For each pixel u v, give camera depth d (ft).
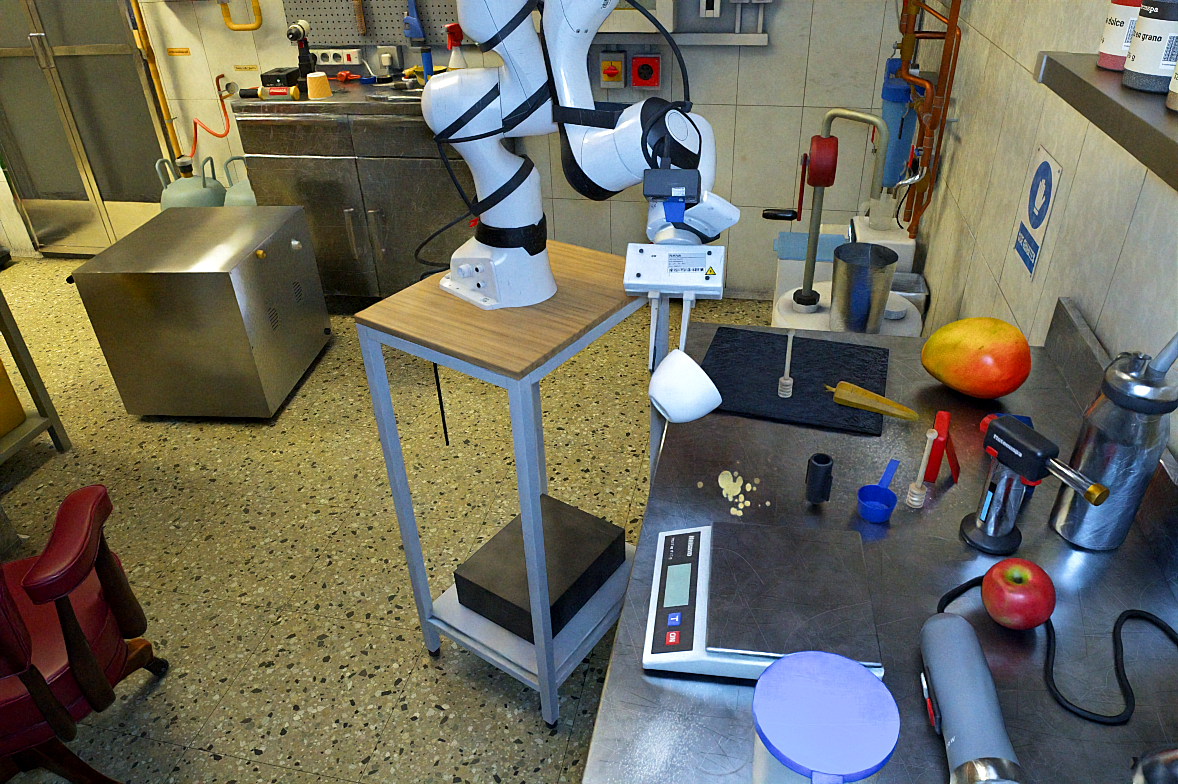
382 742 5.553
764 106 9.946
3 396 8.030
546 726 5.623
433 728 5.640
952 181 7.011
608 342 10.335
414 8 9.969
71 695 4.555
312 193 10.084
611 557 6.079
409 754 5.470
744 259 11.078
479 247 4.593
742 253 11.037
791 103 9.861
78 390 9.721
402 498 5.311
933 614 2.724
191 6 10.719
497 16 3.822
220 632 6.427
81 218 12.911
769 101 9.903
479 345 4.262
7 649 3.941
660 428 5.624
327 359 10.180
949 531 3.068
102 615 4.820
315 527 7.480
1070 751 2.270
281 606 6.653
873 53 9.370
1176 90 2.424
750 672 2.486
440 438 8.641
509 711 5.743
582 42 3.469
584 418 8.885
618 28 9.324
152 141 12.236
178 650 6.278
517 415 4.177
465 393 9.396
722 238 10.982
